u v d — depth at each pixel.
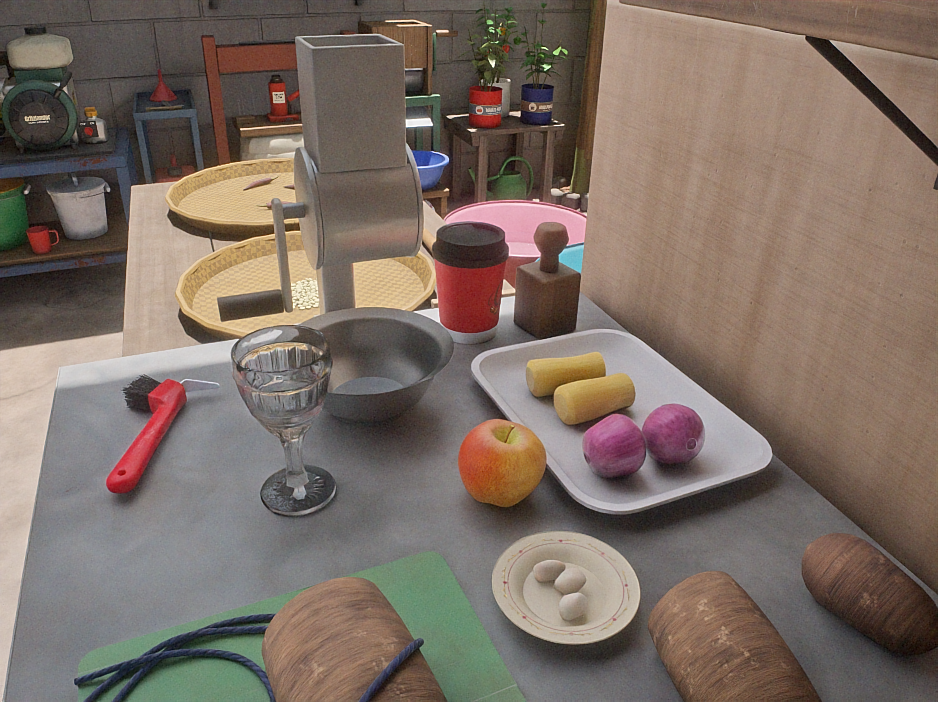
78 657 0.468
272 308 0.644
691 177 0.751
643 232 0.849
